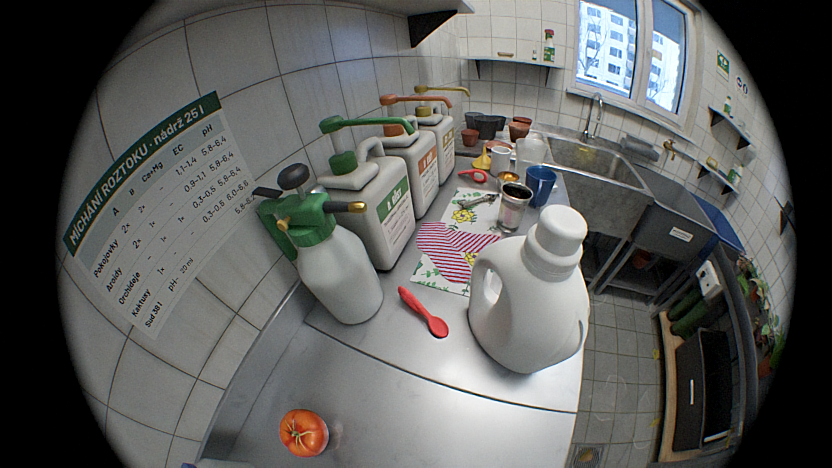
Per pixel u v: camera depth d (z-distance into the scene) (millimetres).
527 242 196
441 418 290
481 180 724
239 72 173
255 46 170
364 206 253
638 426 618
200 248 208
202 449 142
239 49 149
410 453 252
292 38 218
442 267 498
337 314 384
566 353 210
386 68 489
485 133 1026
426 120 577
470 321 386
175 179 148
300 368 357
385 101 405
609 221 865
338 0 232
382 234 425
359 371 355
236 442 224
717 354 449
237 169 240
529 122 1044
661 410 606
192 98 127
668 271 1129
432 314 425
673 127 660
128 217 89
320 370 356
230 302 270
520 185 517
